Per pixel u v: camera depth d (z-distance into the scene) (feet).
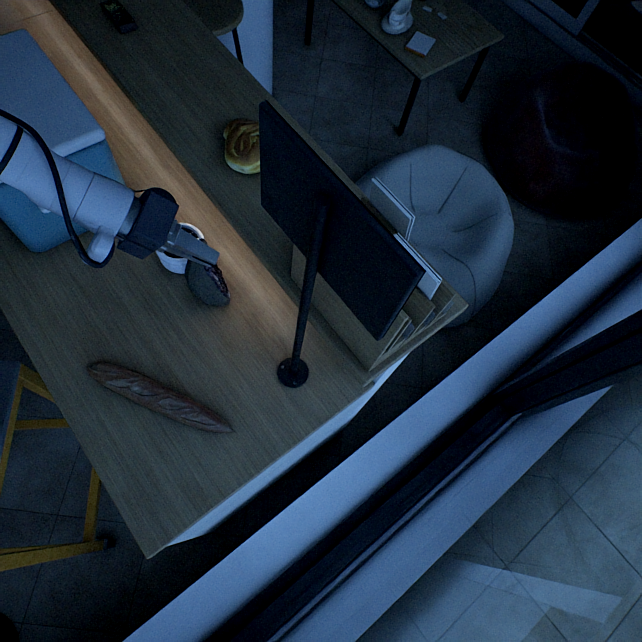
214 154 3.383
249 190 3.284
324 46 9.158
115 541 5.281
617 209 8.225
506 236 6.434
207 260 2.191
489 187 6.556
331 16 9.564
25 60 3.121
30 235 3.239
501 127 7.849
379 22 7.480
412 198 6.903
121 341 3.234
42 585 5.035
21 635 4.837
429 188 6.864
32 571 5.077
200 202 3.785
